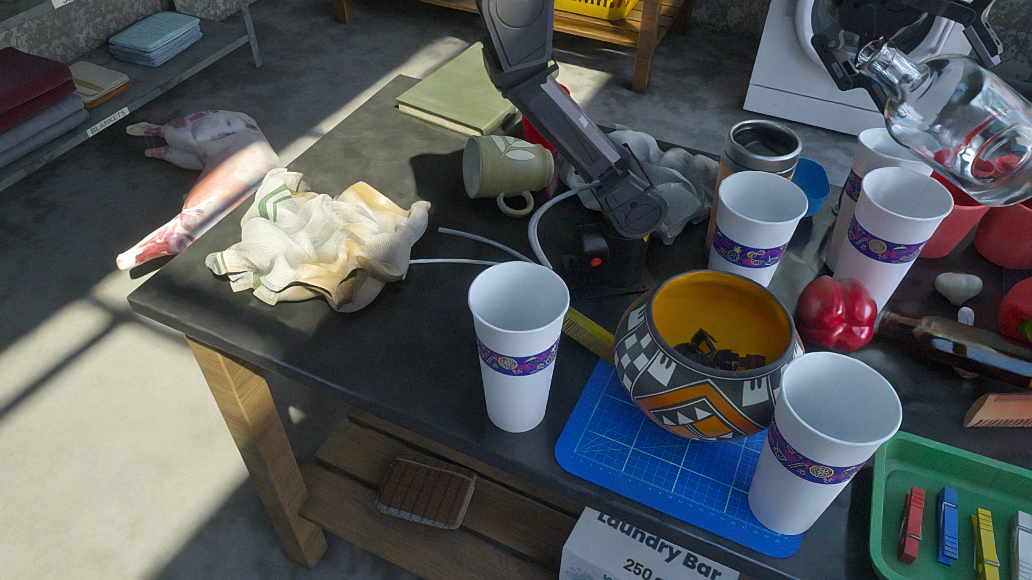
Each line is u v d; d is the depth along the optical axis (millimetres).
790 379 594
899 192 792
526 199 984
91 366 1728
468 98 1159
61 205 2171
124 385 1688
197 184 2014
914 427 738
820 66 2324
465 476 1256
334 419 1625
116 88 2364
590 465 700
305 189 977
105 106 2315
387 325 832
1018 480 664
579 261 848
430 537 1215
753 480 655
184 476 1518
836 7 639
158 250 1858
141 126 2312
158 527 1435
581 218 976
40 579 1359
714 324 762
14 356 1748
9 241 2051
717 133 2491
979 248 925
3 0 1968
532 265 662
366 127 1135
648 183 782
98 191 2222
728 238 748
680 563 1053
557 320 612
